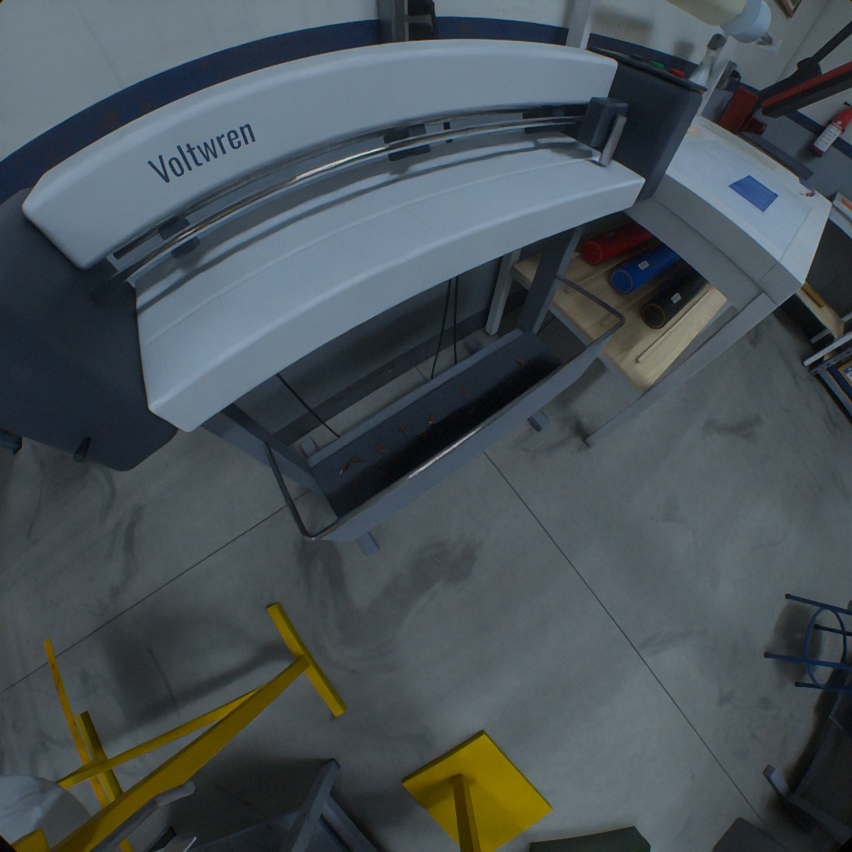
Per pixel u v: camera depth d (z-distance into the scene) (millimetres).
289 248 276
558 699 806
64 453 1128
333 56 182
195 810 577
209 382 234
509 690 829
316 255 269
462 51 203
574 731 752
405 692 832
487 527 1054
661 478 1109
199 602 918
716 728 685
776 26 495
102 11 122
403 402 840
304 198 316
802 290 1259
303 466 726
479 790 659
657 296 843
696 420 1210
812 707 637
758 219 388
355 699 817
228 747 705
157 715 719
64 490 1051
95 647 790
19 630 753
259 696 536
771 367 1352
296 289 252
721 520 1026
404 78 207
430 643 901
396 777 700
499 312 1218
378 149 246
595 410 1227
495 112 348
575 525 1050
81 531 982
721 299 971
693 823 530
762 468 1108
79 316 158
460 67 217
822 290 1259
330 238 280
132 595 900
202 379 226
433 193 312
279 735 745
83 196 135
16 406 119
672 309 813
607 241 919
